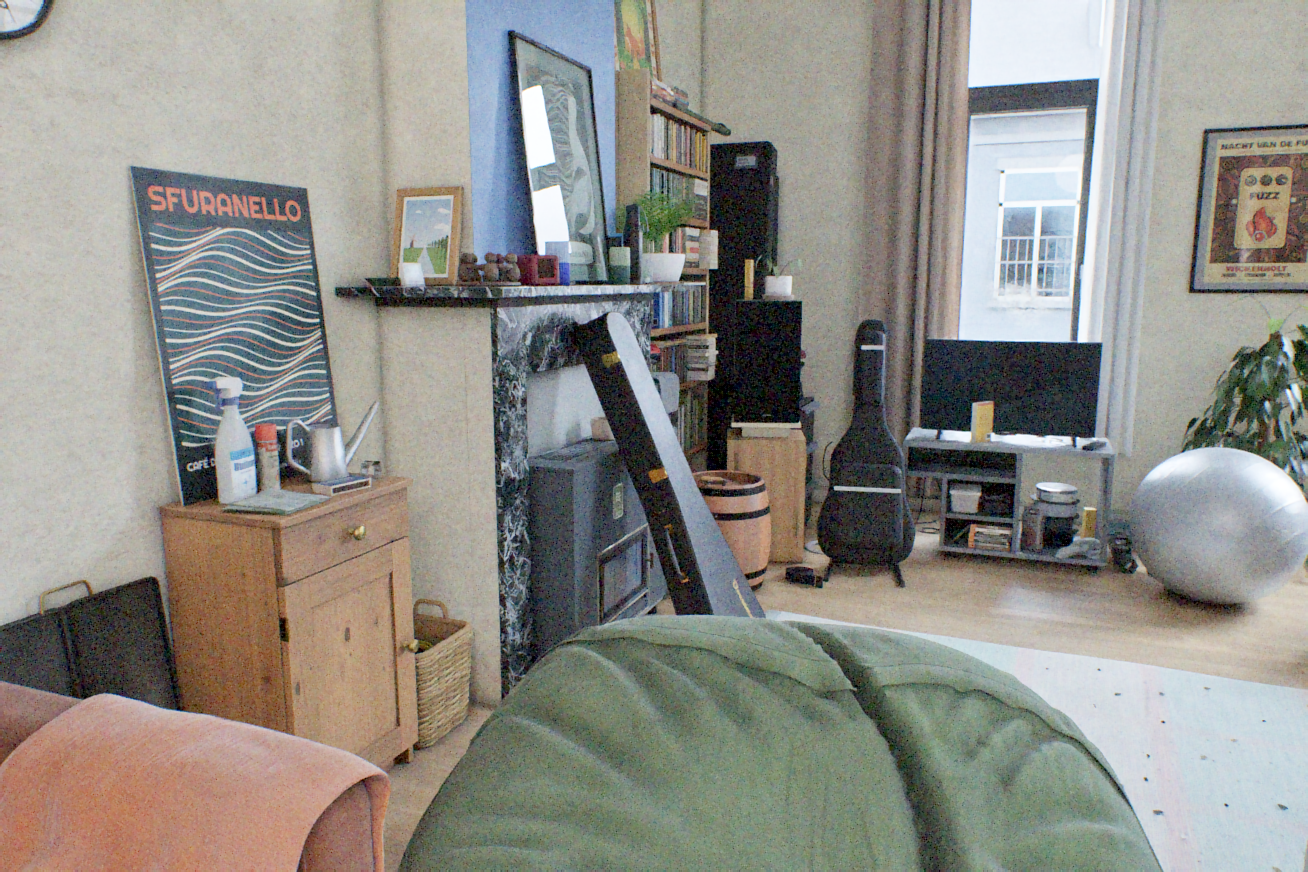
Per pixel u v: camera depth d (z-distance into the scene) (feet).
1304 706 8.718
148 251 6.233
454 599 8.778
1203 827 6.794
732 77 16.240
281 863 3.525
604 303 10.164
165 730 4.108
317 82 7.688
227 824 3.618
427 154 8.381
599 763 5.273
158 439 6.472
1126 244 13.895
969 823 4.726
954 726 5.176
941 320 15.369
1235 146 13.655
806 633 5.991
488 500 8.462
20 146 5.469
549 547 8.917
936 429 13.628
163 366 6.314
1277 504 10.621
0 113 5.352
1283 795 7.215
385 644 7.265
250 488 6.646
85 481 5.982
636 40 13.202
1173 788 7.315
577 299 9.487
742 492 11.616
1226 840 6.636
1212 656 9.919
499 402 8.242
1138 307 14.147
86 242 5.889
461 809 5.253
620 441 9.374
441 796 5.527
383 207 8.569
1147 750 7.906
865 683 5.495
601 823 4.953
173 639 6.692
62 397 5.804
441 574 8.788
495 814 5.144
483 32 8.285
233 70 6.880
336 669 6.747
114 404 6.141
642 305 11.179
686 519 9.257
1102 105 14.128
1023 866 4.651
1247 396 12.859
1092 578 12.513
